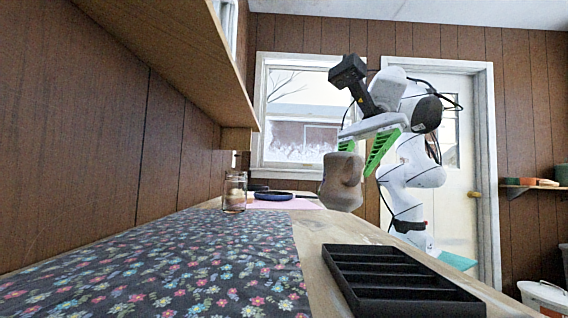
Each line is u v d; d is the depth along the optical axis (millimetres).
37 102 223
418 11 1456
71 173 263
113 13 268
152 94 420
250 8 1492
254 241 311
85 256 234
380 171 828
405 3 1395
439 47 1541
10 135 202
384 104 405
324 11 1491
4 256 201
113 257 235
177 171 537
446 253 756
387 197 1524
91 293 166
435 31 1550
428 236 730
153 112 426
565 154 1504
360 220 502
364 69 357
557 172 1430
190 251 262
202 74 426
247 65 1488
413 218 722
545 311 1172
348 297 165
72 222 267
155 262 227
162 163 467
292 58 1487
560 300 1136
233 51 1028
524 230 1452
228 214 504
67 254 238
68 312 143
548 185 1368
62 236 255
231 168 1148
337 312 157
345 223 462
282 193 951
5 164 199
